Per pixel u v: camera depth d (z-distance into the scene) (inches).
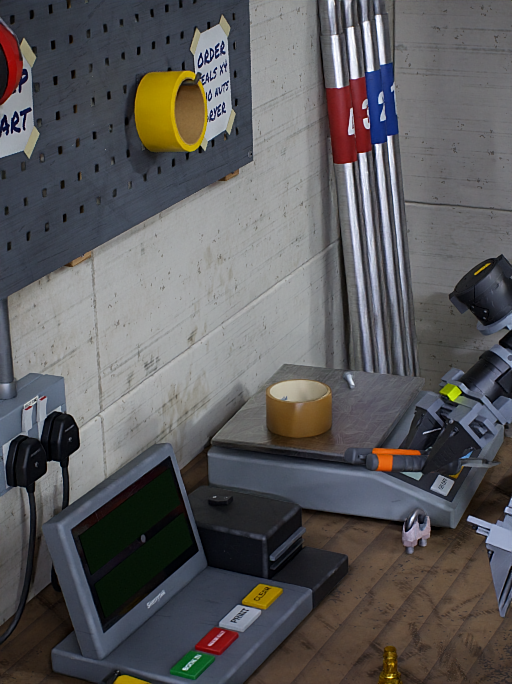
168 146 75.14
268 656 70.20
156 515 72.54
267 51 93.51
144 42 75.98
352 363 112.88
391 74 107.33
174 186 80.56
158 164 78.72
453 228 115.18
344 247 103.51
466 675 68.84
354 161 101.70
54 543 67.20
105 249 78.76
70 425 71.95
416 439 73.14
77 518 67.81
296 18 96.80
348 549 79.89
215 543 75.36
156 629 70.43
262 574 74.69
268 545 74.32
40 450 69.82
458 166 113.57
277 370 92.66
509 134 111.33
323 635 72.23
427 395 74.56
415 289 117.90
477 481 84.79
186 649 68.80
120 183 75.46
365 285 104.02
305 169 100.87
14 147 66.79
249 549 74.57
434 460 69.95
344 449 81.96
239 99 86.34
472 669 69.27
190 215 86.85
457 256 115.74
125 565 70.11
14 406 69.69
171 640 69.53
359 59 102.27
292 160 98.80
